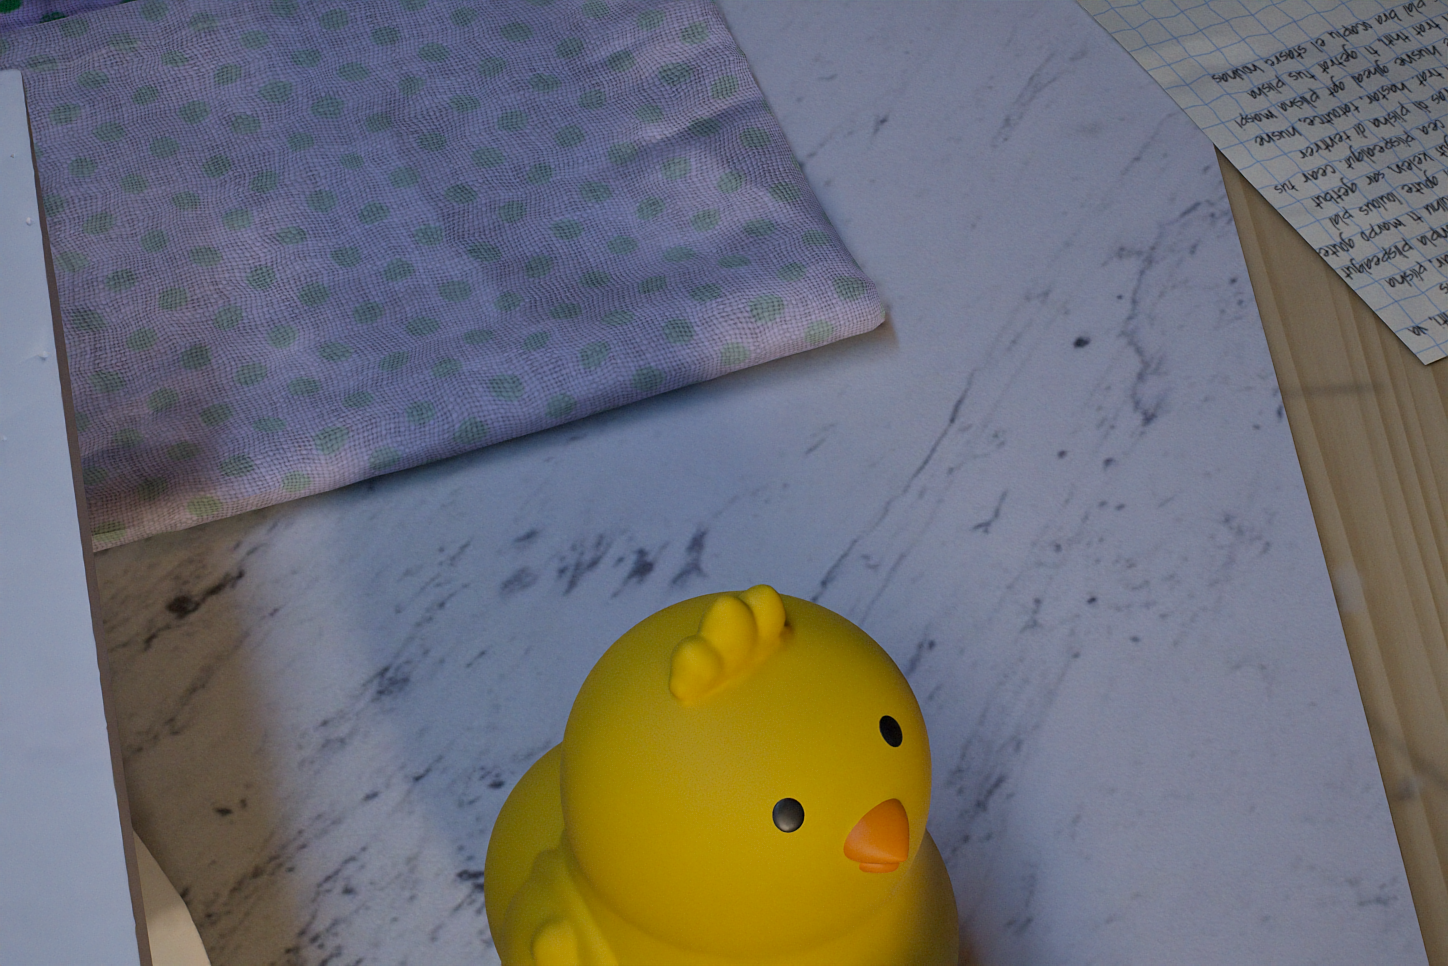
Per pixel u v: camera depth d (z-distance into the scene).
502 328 0.529
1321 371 0.536
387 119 0.564
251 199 0.552
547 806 0.434
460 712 0.490
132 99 0.567
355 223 0.548
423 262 0.543
